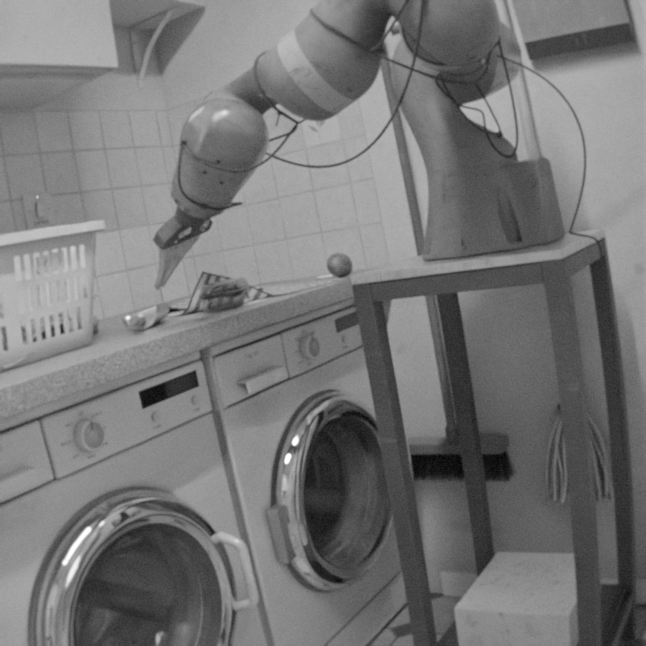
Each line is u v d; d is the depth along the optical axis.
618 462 1.478
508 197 1.279
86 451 1.151
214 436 1.418
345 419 1.706
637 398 1.606
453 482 1.903
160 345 1.204
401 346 1.903
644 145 1.482
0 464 1.022
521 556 1.589
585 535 1.193
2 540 1.011
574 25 1.459
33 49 1.365
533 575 1.489
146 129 2.070
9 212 1.673
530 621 1.345
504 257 1.176
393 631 1.837
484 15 0.879
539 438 1.755
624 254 1.560
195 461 1.369
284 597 1.515
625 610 1.447
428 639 1.405
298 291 1.618
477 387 1.815
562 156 1.587
